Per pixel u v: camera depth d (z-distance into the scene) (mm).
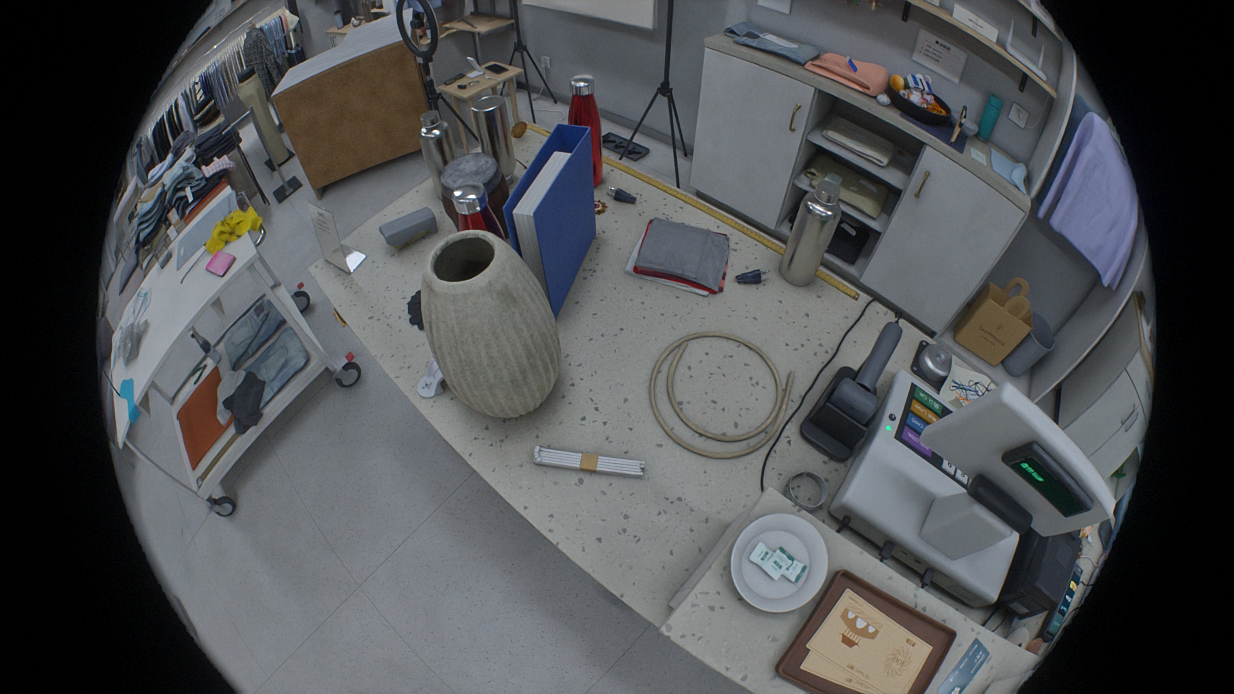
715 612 392
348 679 1032
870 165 1569
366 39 2039
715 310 813
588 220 840
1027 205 1107
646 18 1770
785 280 856
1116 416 1042
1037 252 1436
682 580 559
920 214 1496
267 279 2068
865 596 387
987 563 469
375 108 2176
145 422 1472
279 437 1554
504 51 2953
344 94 2006
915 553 506
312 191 2510
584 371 742
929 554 496
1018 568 448
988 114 1211
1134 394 878
